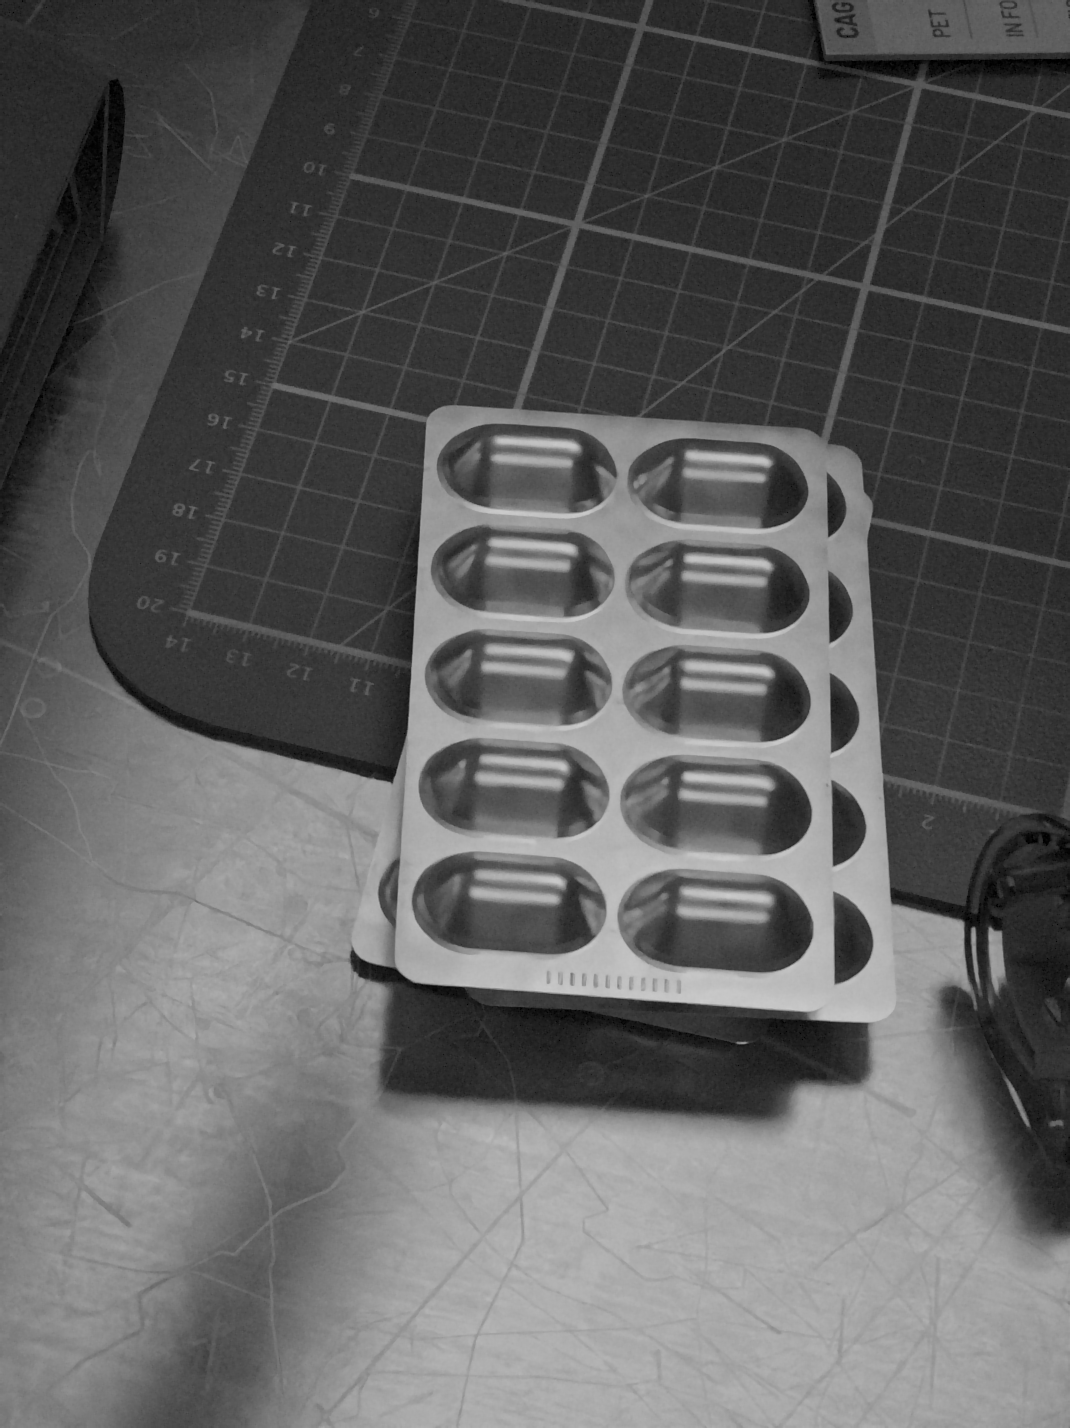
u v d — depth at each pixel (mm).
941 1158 534
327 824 566
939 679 577
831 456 591
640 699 554
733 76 647
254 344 615
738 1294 523
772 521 573
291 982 551
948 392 609
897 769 568
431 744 552
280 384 610
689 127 641
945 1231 528
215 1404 514
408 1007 549
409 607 585
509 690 552
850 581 578
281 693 577
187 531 594
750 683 549
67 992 550
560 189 633
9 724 576
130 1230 529
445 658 556
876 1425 512
